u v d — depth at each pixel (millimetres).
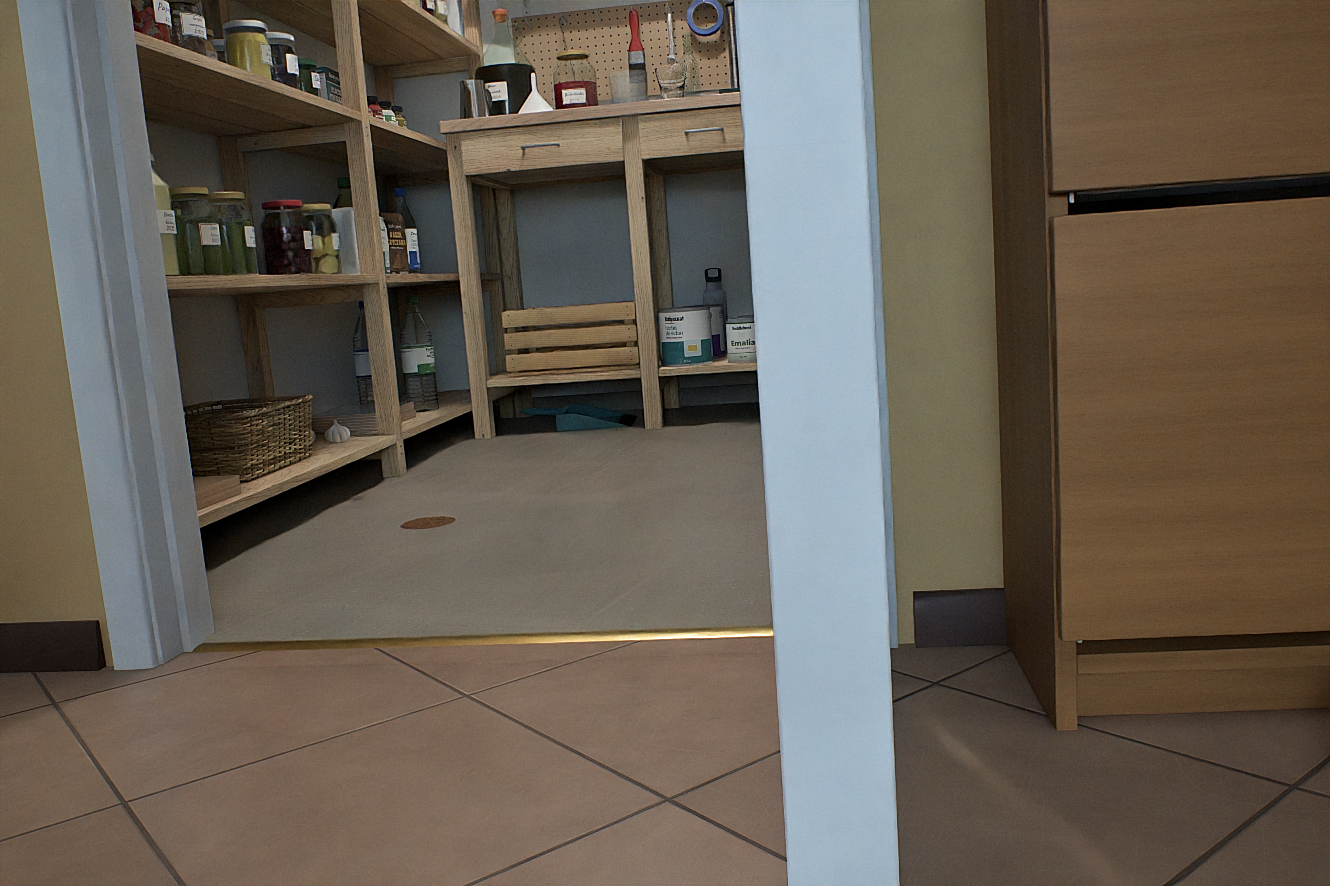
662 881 756
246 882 793
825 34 353
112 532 1276
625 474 2391
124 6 1298
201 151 2462
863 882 397
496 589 1540
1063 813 804
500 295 3575
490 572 1637
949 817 813
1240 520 882
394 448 2583
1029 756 901
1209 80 833
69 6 1199
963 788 856
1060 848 757
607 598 1455
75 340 1244
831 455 374
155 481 1316
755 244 366
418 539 1899
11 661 1320
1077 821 791
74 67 1209
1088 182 856
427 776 951
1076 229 862
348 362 3216
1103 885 708
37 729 1126
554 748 991
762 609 1356
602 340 3115
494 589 1541
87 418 1258
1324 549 877
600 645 1267
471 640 1310
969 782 865
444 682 1182
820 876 399
